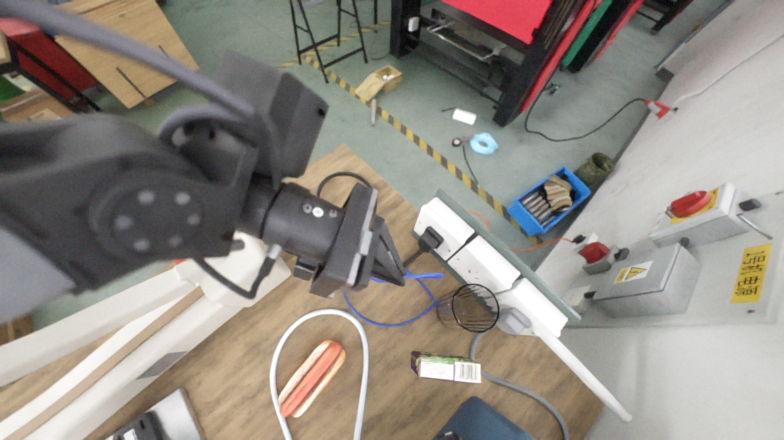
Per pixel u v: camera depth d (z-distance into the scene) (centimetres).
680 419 22.5
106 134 7.4
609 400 26.4
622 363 36.0
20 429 22.4
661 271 34.9
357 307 36.3
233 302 30.0
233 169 10.8
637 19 266.8
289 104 12.1
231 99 8.9
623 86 195.0
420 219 35.0
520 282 28.6
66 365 31.3
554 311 27.1
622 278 42.9
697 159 60.8
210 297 26.4
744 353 21.9
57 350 17.5
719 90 81.9
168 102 174.3
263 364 33.0
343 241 16.4
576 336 52.1
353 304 36.5
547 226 120.9
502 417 22.3
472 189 142.6
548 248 124.5
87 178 6.4
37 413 23.4
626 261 46.0
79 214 6.6
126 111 172.0
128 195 7.2
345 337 34.7
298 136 13.8
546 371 32.9
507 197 141.1
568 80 192.1
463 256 31.9
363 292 37.2
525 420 30.5
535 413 30.8
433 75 186.1
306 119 13.6
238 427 29.7
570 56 120.7
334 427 30.2
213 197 10.4
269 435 29.5
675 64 190.7
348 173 45.0
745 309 24.1
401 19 158.2
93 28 5.3
